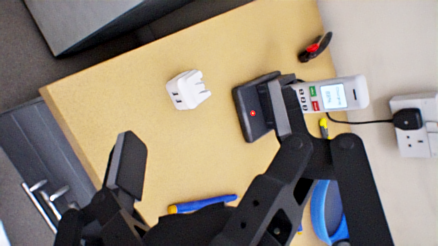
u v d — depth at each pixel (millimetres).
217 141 477
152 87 401
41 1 797
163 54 414
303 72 662
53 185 629
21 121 538
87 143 340
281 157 125
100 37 876
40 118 454
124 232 127
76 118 333
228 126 495
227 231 109
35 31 968
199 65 458
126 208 159
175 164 421
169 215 132
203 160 456
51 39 869
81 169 446
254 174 535
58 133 433
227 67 499
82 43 834
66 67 1027
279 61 601
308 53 635
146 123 392
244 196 115
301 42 661
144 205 385
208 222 121
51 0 761
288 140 128
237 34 519
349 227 99
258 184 116
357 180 107
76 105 333
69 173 501
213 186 468
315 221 649
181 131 430
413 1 603
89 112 343
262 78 532
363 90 433
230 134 498
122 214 135
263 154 555
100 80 353
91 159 342
